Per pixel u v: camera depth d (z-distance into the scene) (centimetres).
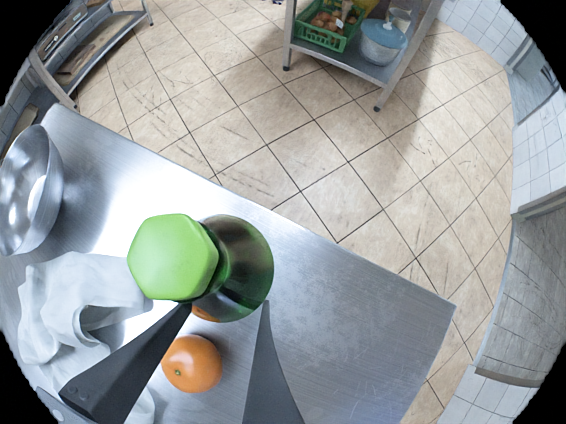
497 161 138.8
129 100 133.2
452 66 157.6
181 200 30.6
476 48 172.2
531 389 46.5
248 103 135.1
